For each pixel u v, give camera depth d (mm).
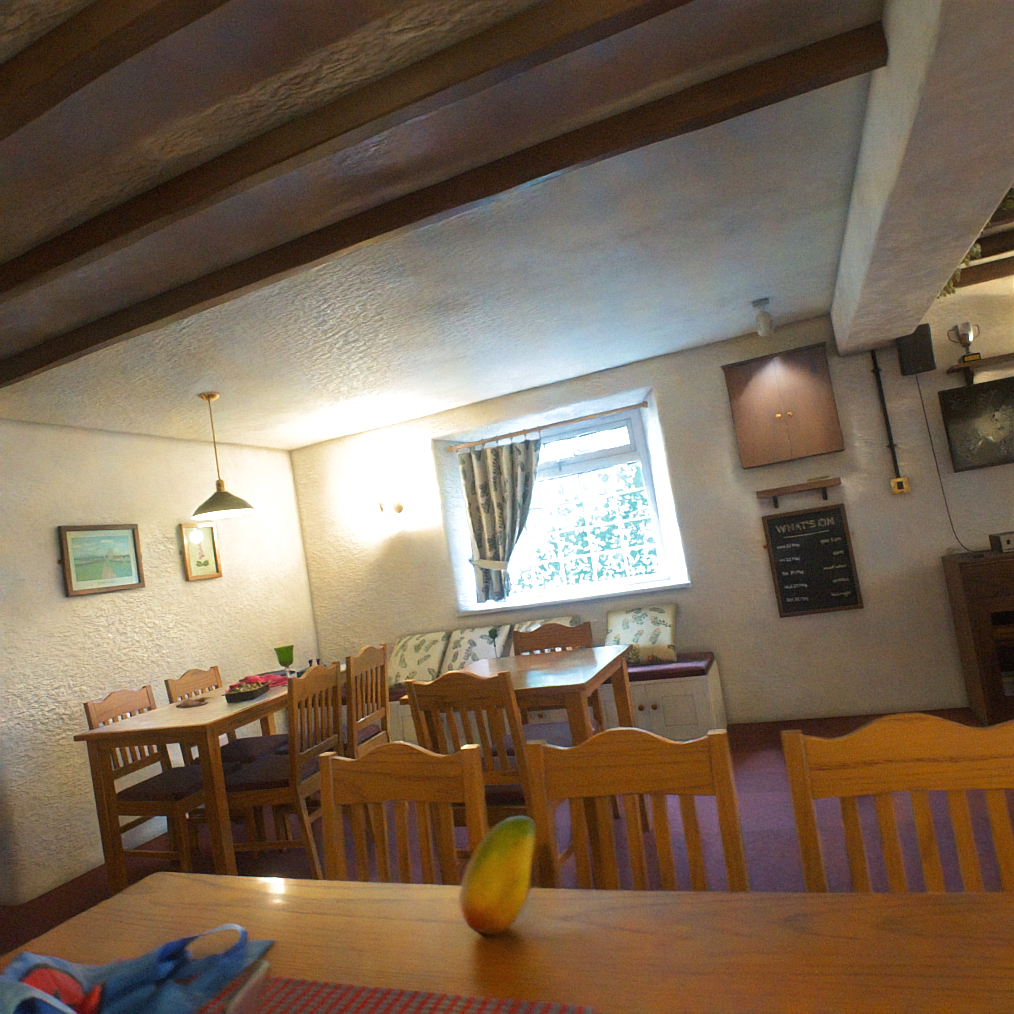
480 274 2562
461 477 4740
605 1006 668
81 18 1133
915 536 3704
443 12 1288
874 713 3769
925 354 3524
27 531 3317
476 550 4740
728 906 810
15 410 3197
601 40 1434
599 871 2263
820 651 3879
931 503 3674
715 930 766
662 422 4214
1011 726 975
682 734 3719
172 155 1571
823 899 788
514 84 1529
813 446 3786
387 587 4922
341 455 5070
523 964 762
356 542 5017
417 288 2591
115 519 3780
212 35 1246
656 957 734
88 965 876
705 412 4116
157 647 3880
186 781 2912
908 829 2417
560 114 1667
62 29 1151
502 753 2150
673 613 4100
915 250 2269
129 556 3805
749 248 2717
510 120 1658
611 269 2713
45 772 3184
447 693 2183
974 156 1650
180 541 4163
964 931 681
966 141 1569
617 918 825
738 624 4043
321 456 5134
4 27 1138
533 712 4035
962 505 3618
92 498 3673
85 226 1770
